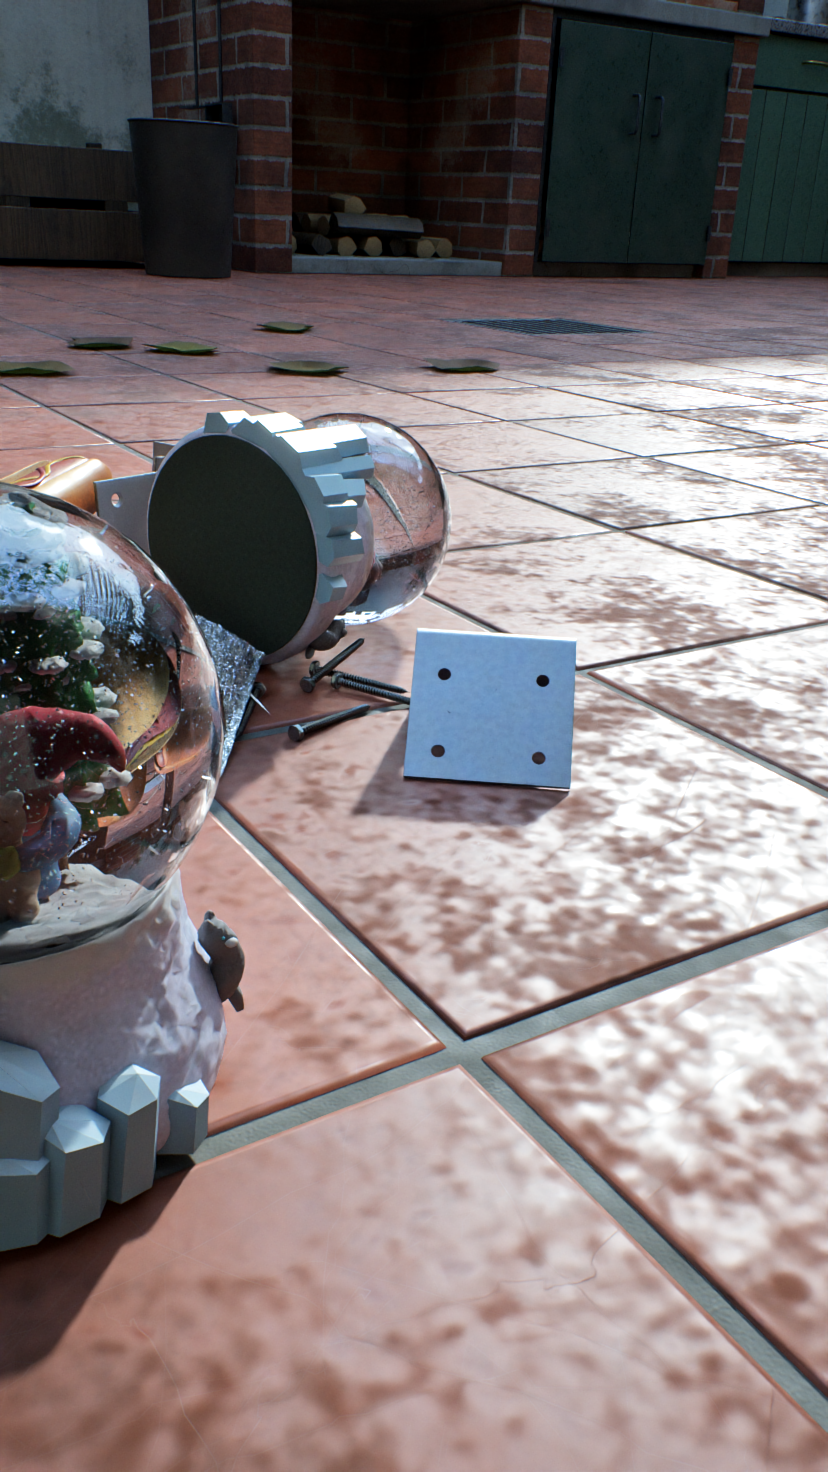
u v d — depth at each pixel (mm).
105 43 3800
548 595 658
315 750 457
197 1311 225
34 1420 204
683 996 322
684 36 4036
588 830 407
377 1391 211
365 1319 225
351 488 501
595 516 837
